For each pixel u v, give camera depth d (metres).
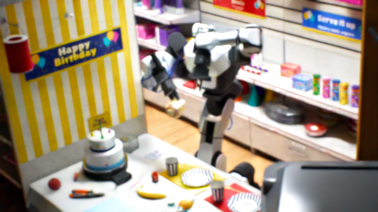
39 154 3.494
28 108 3.366
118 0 3.542
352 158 4.271
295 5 4.748
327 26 4.572
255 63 5.154
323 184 2.515
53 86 3.428
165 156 3.643
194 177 3.400
